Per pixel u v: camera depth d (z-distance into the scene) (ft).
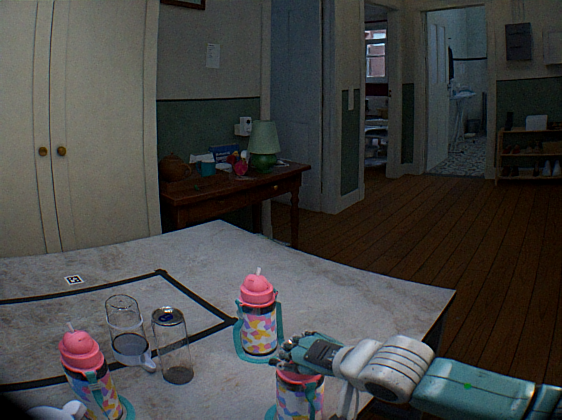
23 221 2.994
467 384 0.596
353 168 11.256
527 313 3.954
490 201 9.766
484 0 13.417
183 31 7.064
